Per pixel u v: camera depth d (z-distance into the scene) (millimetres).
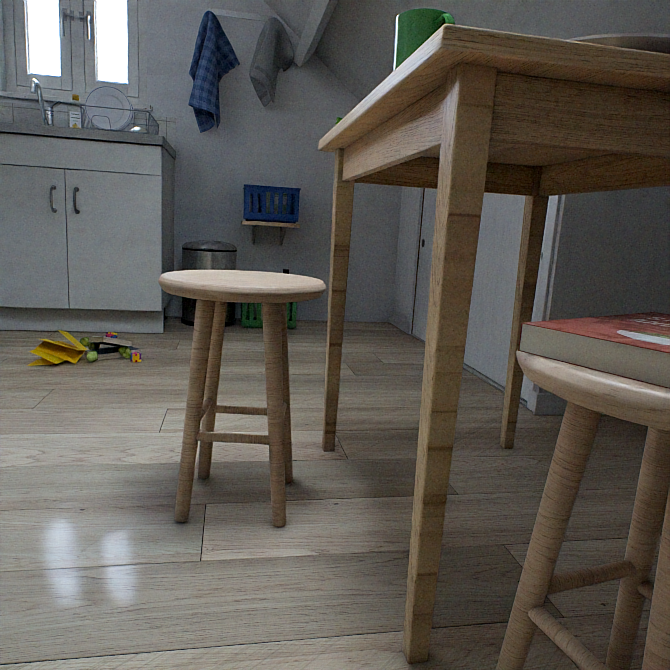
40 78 2855
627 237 1718
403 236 3199
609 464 1409
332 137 1117
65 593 812
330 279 1312
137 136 2391
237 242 3138
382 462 1338
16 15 2782
